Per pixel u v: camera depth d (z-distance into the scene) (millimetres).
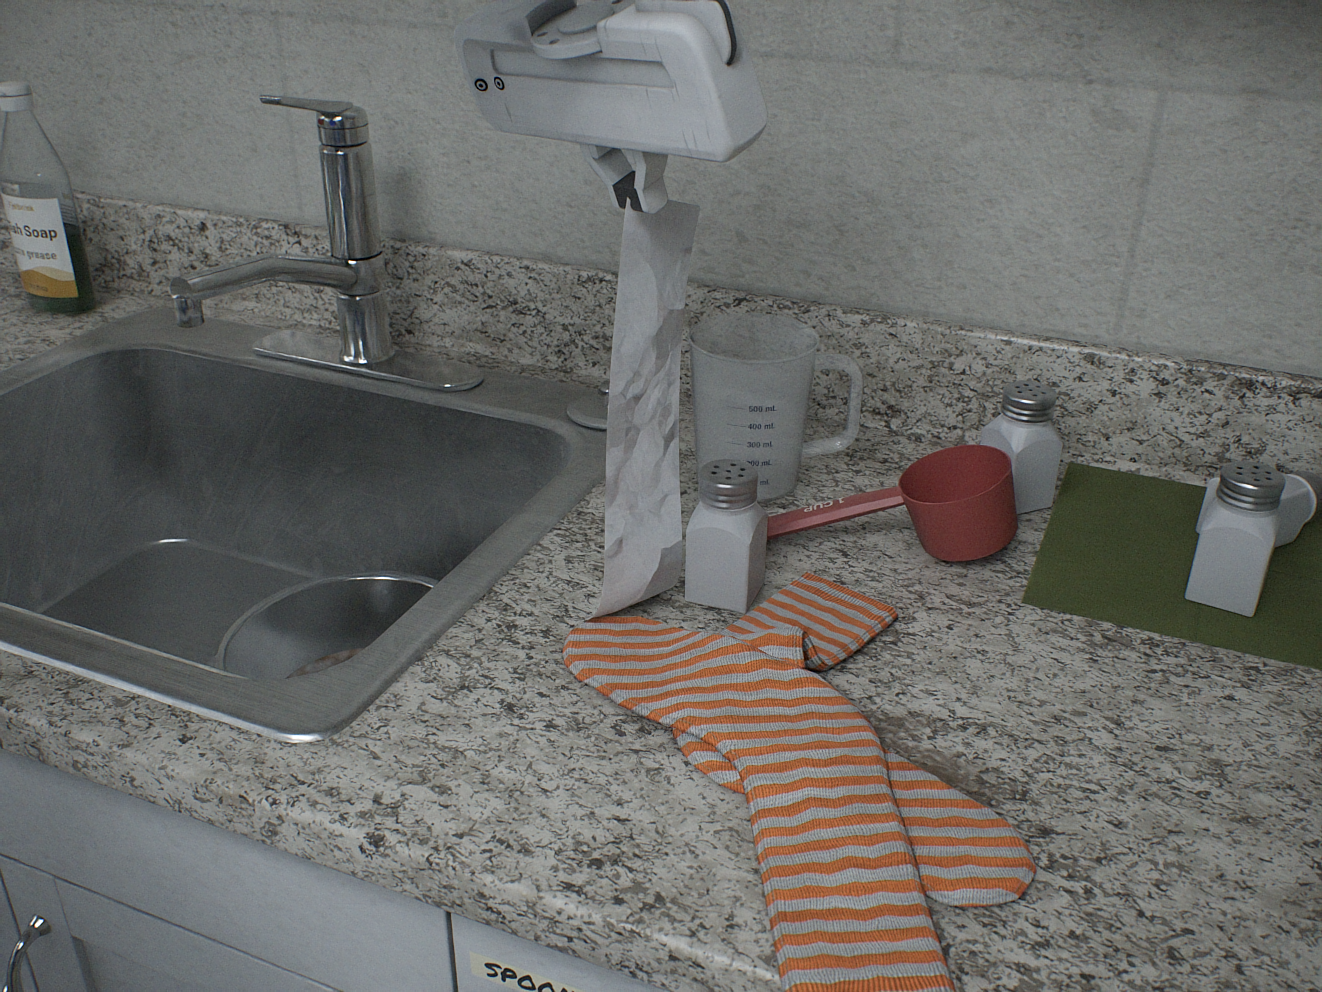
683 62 630
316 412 1233
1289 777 727
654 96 660
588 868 661
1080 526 977
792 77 1055
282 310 1361
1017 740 754
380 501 1244
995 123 1006
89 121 1386
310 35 1225
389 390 1189
